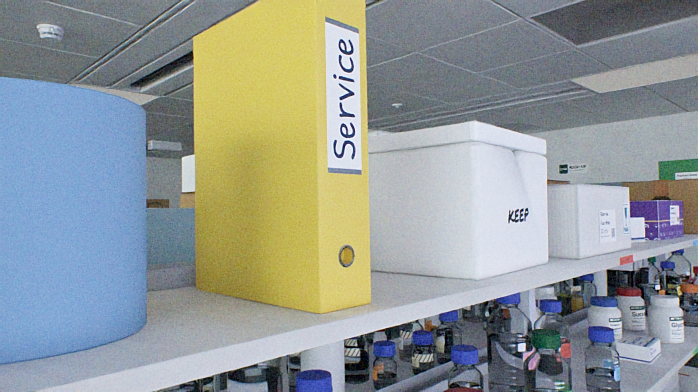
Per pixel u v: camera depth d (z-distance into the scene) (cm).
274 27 53.4
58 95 35.9
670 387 237.4
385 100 371.5
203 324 44.5
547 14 232.0
